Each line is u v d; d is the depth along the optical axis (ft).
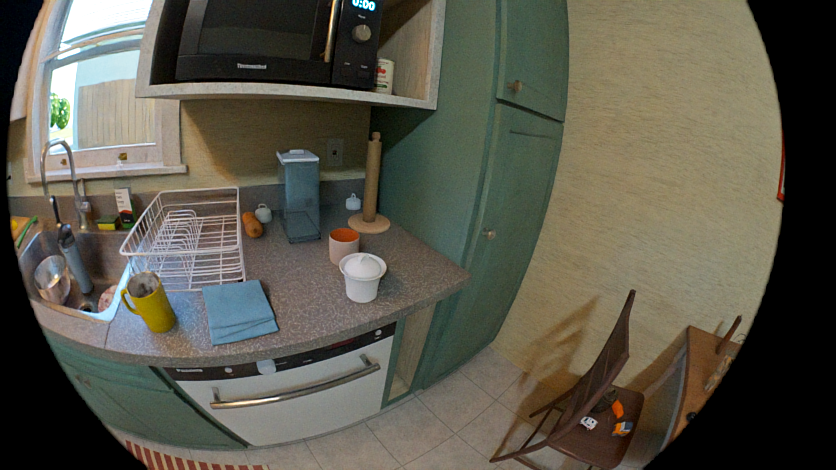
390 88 2.143
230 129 2.363
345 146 3.274
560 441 0.862
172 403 0.623
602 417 0.893
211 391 0.895
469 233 2.072
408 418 2.383
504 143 1.945
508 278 2.925
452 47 2.064
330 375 1.521
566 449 0.709
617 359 0.881
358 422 2.236
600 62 2.310
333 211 3.055
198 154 2.189
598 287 2.387
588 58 2.450
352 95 1.779
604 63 2.263
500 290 2.887
